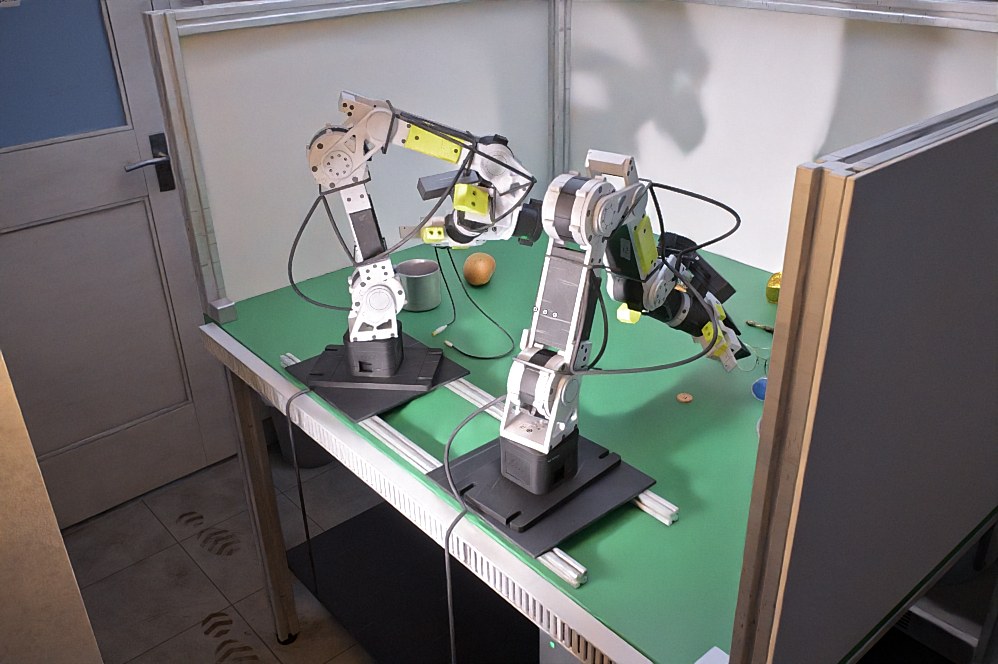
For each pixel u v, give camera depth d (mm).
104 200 2303
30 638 613
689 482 1228
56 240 2267
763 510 756
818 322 652
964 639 1991
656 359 1545
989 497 1127
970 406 941
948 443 934
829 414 700
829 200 613
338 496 2661
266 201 1763
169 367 2605
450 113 1991
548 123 2199
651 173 2044
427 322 1694
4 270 2207
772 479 744
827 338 651
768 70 1726
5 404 549
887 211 644
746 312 1705
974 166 723
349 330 1422
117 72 2223
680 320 1369
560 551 1077
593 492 1170
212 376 2699
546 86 2157
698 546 1110
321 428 1388
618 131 2081
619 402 1420
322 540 2129
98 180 2276
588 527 1147
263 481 1933
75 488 2517
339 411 1372
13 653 608
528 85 2117
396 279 1386
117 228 2363
